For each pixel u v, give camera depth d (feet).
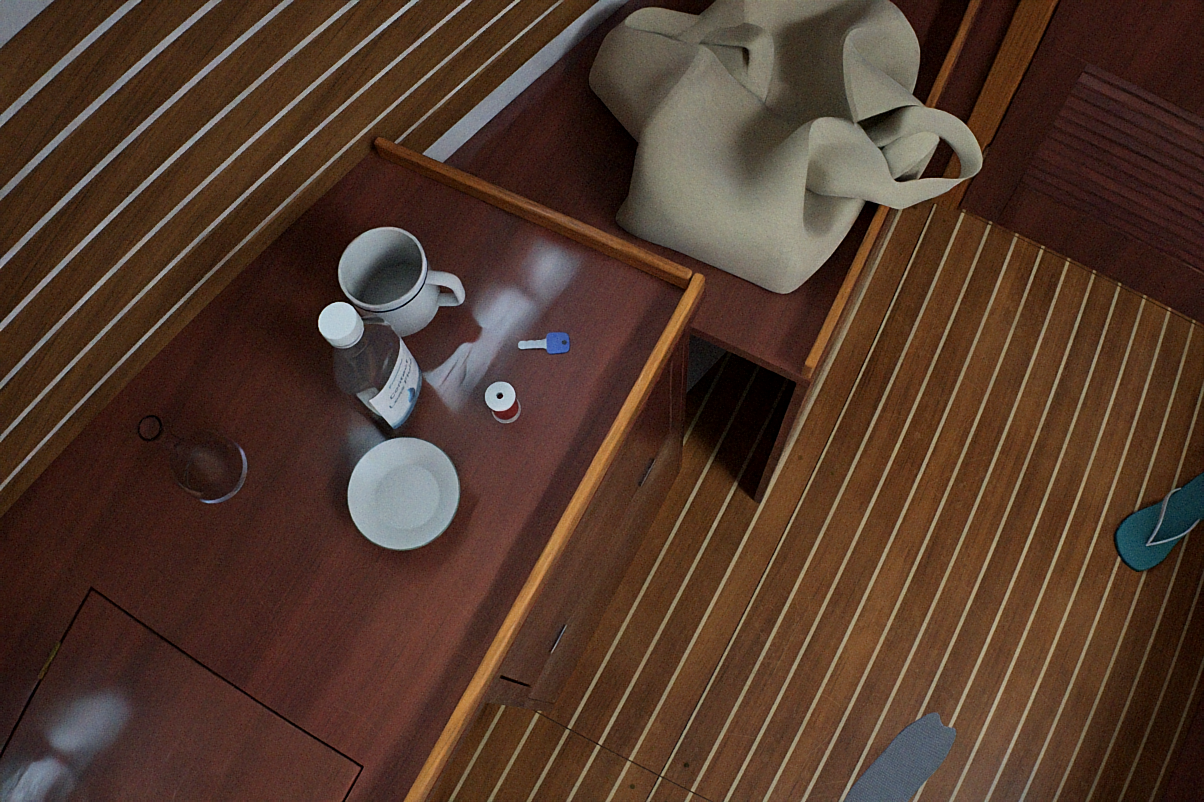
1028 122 4.994
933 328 5.797
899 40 3.859
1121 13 4.008
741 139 3.846
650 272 3.333
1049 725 4.995
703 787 5.035
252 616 3.055
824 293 3.720
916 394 5.671
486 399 3.097
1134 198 5.058
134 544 3.156
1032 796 4.876
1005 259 5.916
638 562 5.460
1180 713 4.941
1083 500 5.392
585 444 3.177
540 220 3.392
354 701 2.950
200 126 2.831
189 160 2.890
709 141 3.723
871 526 5.438
